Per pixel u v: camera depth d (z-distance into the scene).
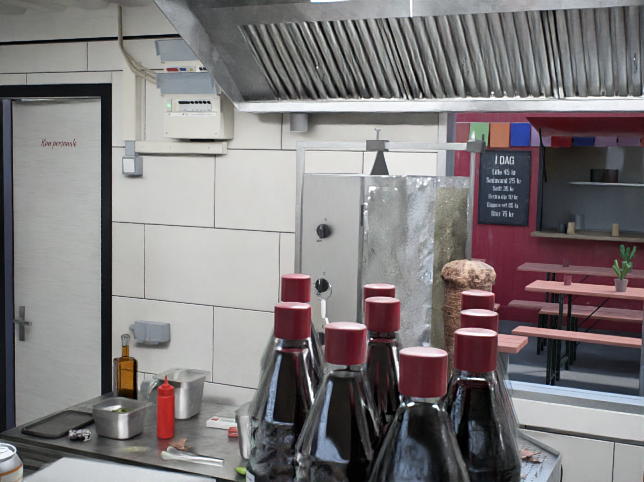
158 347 3.399
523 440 2.721
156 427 2.971
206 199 3.257
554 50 2.442
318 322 2.551
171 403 2.848
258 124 3.141
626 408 2.681
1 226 3.804
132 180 3.391
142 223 3.391
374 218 2.443
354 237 2.483
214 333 3.287
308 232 2.542
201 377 3.081
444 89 2.737
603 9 2.275
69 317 3.698
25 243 3.828
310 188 2.529
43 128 3.711
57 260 3.717
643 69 2.438
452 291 2.501
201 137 3.129
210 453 2.722
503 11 2.368
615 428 2.684
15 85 3.595
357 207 2.472
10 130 4.529
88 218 3.592
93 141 3.545
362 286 2.489
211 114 3.104
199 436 2.886
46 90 3.529
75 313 3.675
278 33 2.712
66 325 3.712
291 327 0.770
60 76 3.499
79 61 3.454
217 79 2.868
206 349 3.307
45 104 3.694
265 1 2.598
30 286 3.828
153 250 3.374
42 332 3.803
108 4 3.370
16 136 3.814
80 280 3.644
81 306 3.651
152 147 3.288
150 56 3.312
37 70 3.546
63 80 3.494
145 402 2.922
